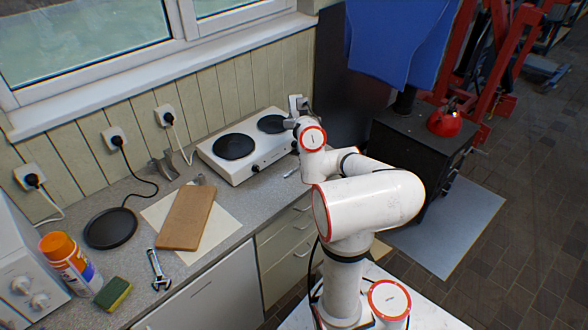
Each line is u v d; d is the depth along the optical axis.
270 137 1.521
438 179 2.041
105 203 1.340
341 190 0.627
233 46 1.517
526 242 2.235
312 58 1.940
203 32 1.491
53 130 1.160
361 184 0.638
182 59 1.426
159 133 1.469
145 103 1.353
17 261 0.854
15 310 0.924
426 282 2.036
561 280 2.034
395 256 2.166
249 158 1.418
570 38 4.676
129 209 1.287
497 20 2.498
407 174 0.673
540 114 3.319
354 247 0.659
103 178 1.386
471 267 2.104
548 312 1.892
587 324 1.840
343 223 0.613
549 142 2.998
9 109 1.144
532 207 2.453
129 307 1.033
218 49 1.495
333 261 0.717
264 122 1.588
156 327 1.143
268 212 1.303
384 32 1.605
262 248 1.430
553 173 2.710
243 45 1.524
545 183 2.629
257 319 1.737
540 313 1.891
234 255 1.267
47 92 1.200
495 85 2.483
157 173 1.463
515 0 2.939
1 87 1.098
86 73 1.260
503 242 2.236
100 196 1.367
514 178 2.671
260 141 1.500
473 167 2.767
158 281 1.080
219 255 1.170
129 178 1.442
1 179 1.120
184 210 1.283
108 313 1.019
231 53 1.490
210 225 1.259
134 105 1.324
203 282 1.209
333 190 0.627
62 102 1.188
